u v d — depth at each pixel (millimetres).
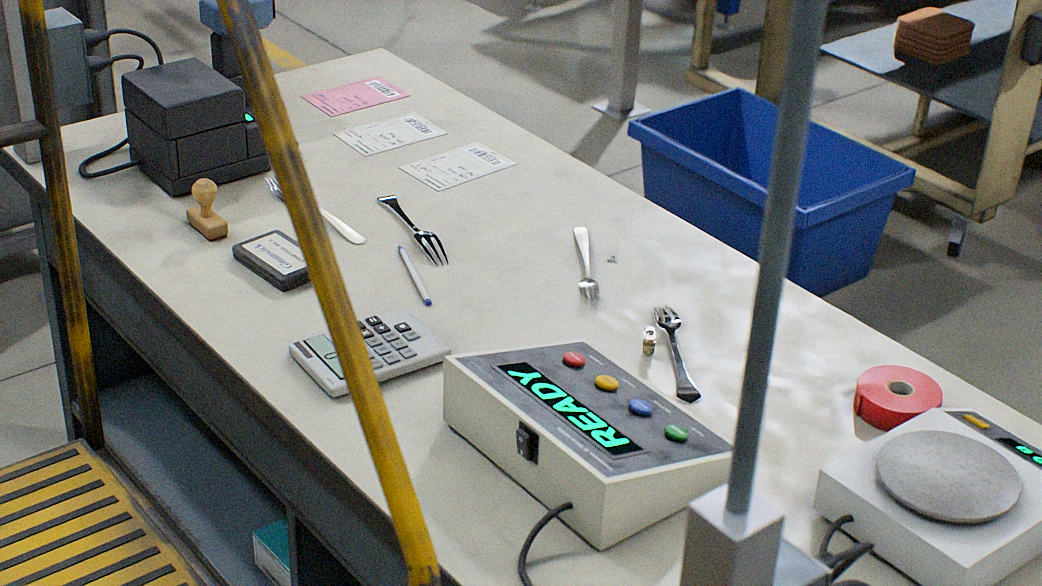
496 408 1410
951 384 1601
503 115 4378
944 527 1306
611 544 1344
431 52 4784
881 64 4004
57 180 1546
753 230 3441
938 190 3705
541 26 5020
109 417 2192
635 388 1499
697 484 1392
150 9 5031
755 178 3862
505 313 1694
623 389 1490
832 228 3390
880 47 4112
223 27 2042
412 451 1465
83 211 1870
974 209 3569
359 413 1107
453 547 1344
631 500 1334
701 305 1725
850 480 1359
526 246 1832
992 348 3364
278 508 2026
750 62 4806
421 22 5014
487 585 1302
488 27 4995
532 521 1379
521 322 1679
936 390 1540
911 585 1321
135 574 1526
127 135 1963
